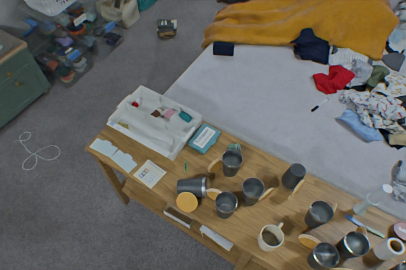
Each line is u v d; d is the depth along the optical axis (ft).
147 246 6.139
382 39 6.344
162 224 6.378
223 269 5.886
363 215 3.971
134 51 9.269
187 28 9.824
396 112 5.101
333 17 6.145
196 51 9.231
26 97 7.711
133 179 4.313
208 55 6.389
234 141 4.616
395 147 5.106
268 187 4.202
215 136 4.540
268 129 5.354
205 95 5.798
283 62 6.247
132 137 4.415
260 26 6.450
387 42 6.405
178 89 5.887
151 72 8.778
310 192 4.153
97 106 8.123
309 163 4.977
